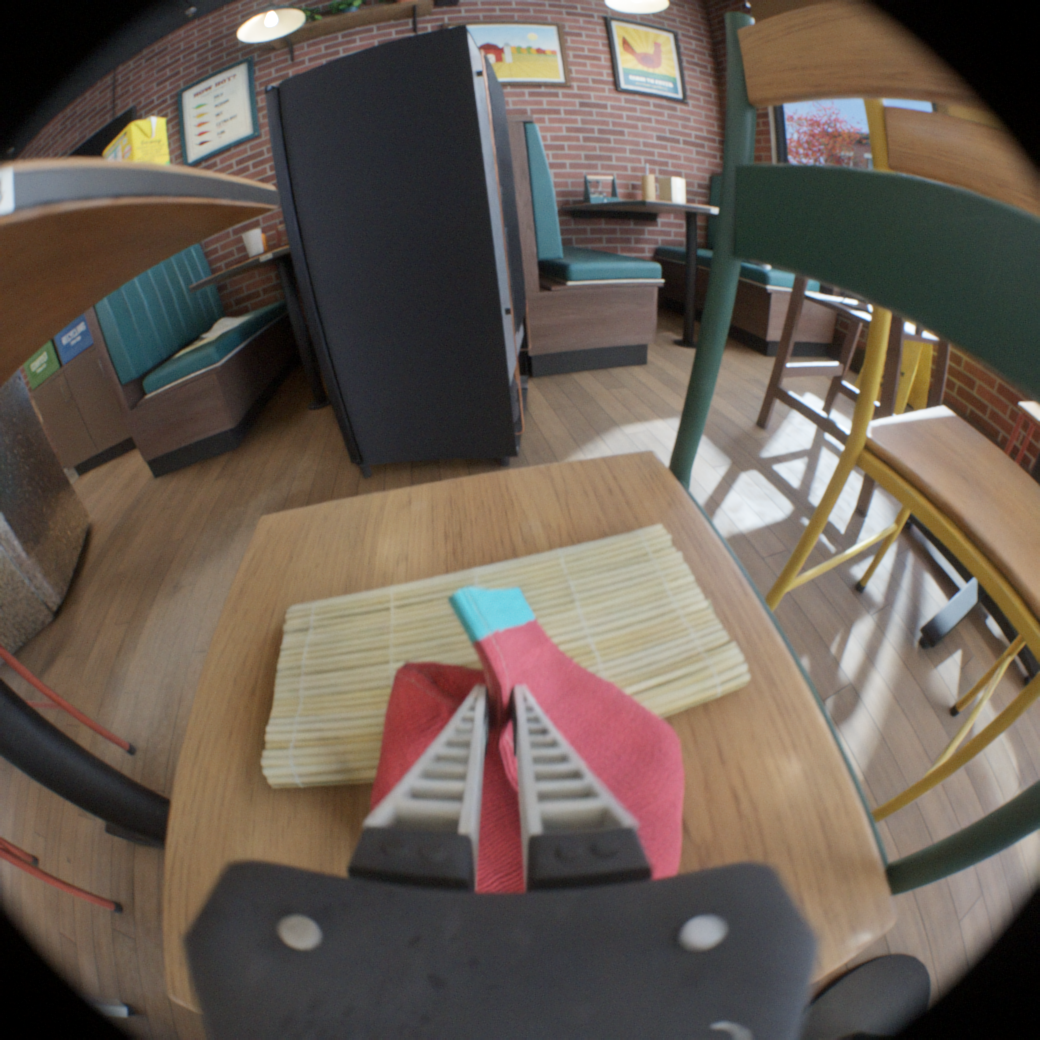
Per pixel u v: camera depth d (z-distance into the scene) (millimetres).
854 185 98
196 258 1660
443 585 243
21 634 724
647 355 1834
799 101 104
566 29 1214
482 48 1282
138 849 391
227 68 903
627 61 1393
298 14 624
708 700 180
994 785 275
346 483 1221
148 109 846
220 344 1335
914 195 69
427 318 890
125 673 711
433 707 155
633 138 1821
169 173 112
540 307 1498
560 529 284
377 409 1061
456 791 80
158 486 1445
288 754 162
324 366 981
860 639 629
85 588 968
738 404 1400
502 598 188
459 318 886
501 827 135
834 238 128
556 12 1104
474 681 185
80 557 1120
